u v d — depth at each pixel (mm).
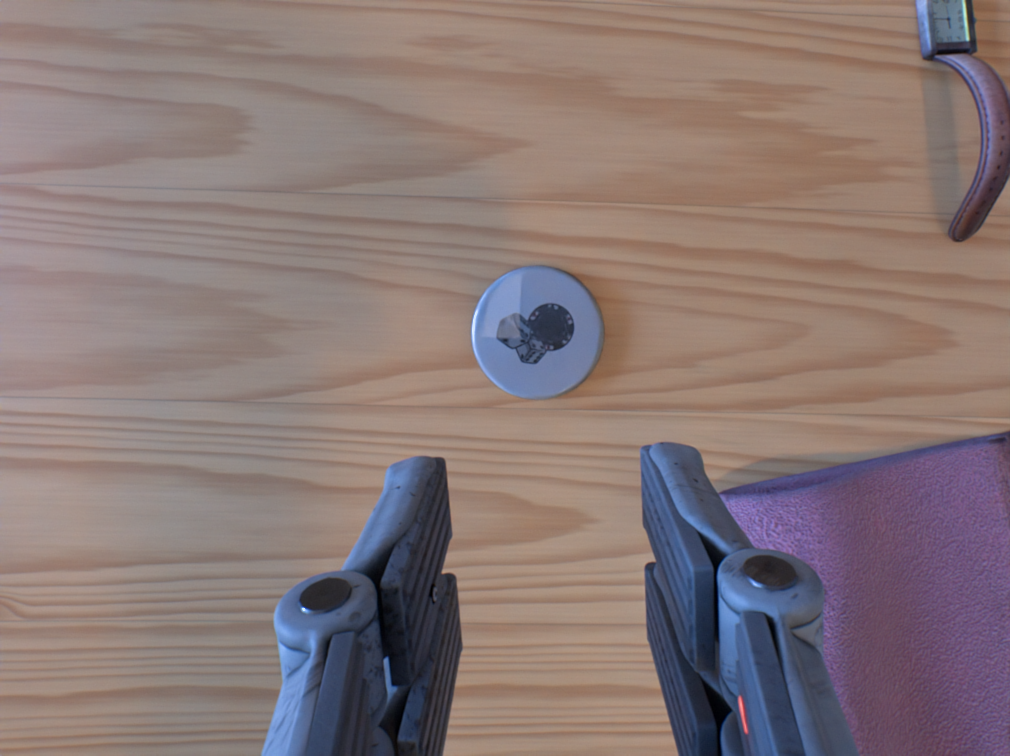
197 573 276
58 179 284
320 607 103
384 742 114
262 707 273
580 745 277
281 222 286
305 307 284
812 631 99
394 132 291
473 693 277
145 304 282
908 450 290
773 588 101
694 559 111
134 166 286
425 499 136
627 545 283
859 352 292
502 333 280
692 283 291
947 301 295
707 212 293
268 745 87
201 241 285
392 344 285
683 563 113
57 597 273
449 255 288
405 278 287
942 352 293
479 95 293
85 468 277
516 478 283
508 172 291
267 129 289
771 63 299
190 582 276
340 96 291
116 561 275
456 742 275
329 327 284
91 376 279
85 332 280
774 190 295
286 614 103
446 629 143
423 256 288
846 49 301
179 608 275
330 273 286
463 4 295
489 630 279
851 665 261
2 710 270
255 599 276
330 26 293
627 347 288
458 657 154
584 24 297
